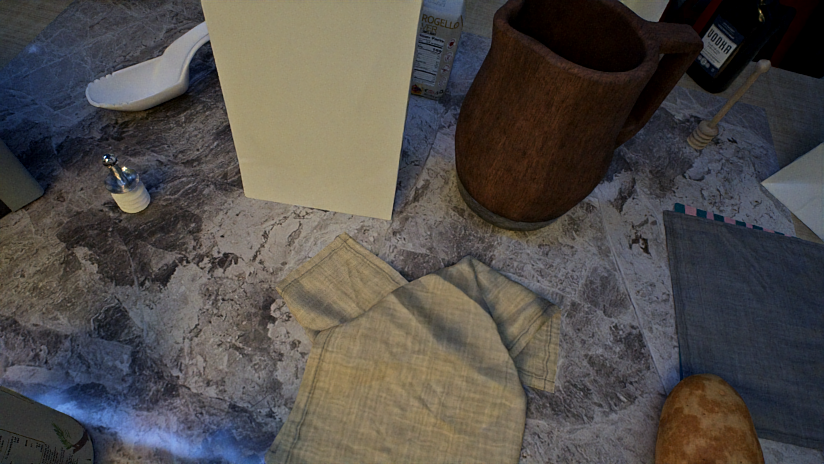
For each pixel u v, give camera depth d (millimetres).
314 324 365
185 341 356
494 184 384
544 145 341
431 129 496
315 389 343
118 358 343
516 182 370
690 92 579
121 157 432
